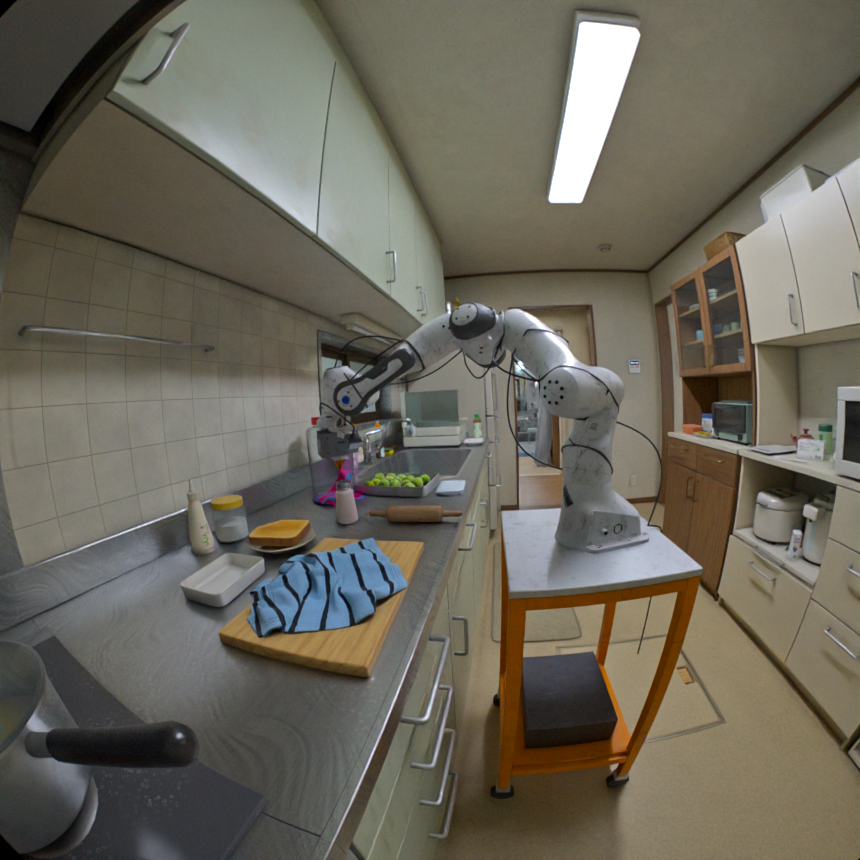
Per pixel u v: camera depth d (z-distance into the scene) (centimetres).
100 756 5.6
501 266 298.9
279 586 45.4
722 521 134.8
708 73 56.4
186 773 13.5
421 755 39.3
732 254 118.2
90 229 36.1
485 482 216.0
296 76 47.3
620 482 311.5
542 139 121.6
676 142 103.5
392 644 37.3
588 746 59.9
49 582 28.8
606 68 66.8
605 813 47.2
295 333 119.4
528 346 74.3
